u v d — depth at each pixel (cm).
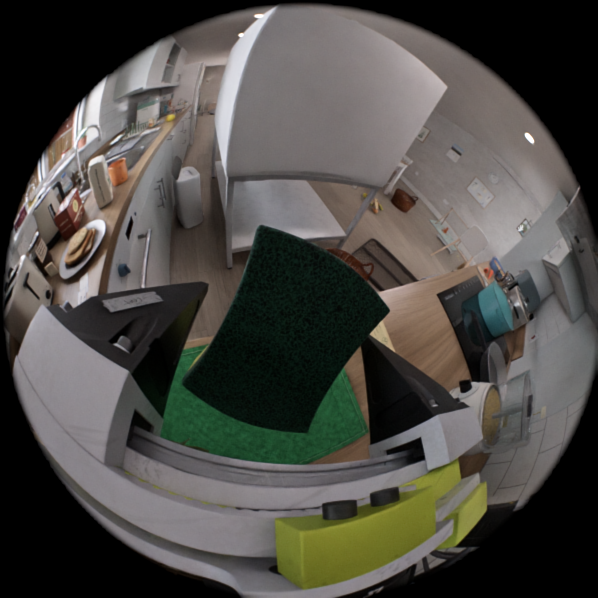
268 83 36.3
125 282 41.4
